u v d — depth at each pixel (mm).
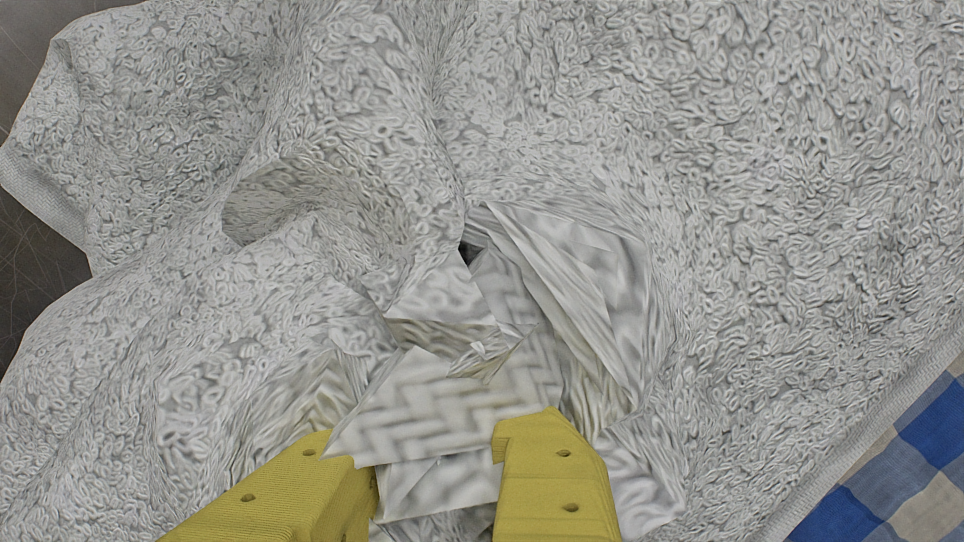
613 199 112
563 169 113
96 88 172
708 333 115
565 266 102
